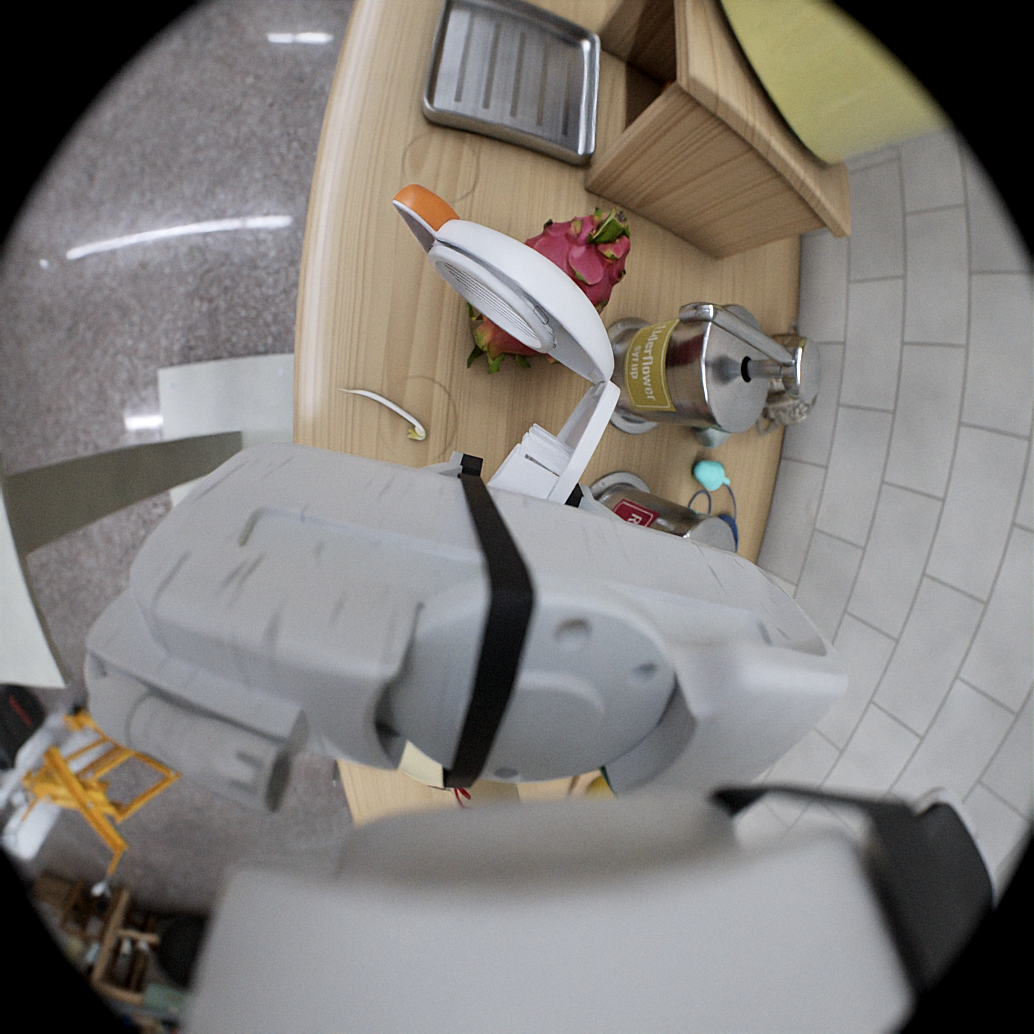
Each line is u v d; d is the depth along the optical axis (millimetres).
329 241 188
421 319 228
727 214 208
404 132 174
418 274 217
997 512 148
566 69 178
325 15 475
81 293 517
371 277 207
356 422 237
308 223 178
